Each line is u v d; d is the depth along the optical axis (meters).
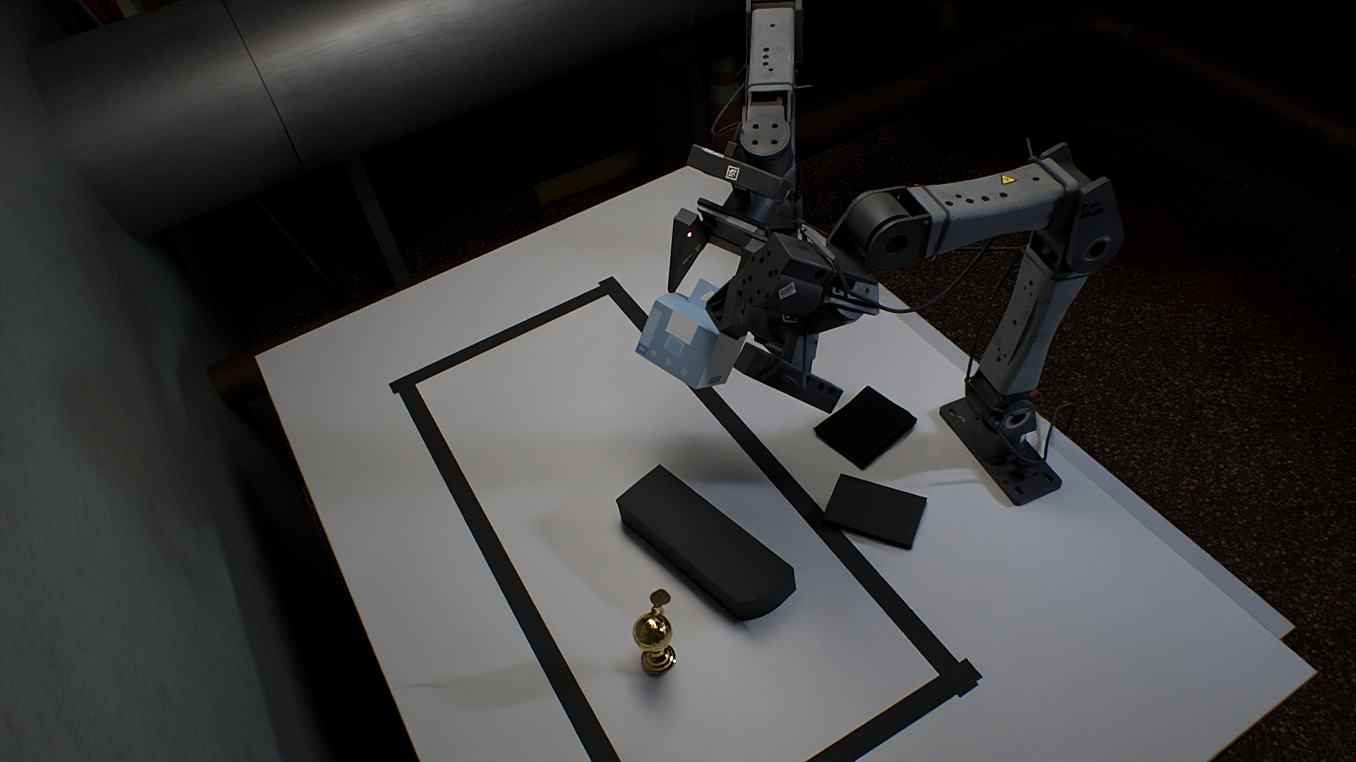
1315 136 2.195
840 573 1.171
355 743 1.587
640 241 1.657
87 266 1.399
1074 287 1.026
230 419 1.941
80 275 1.336
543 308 1.564
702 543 1.162
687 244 1.146
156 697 0.871
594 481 1.308
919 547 1.184
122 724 0.774
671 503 1.208
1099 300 2.622
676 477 1.235
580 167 3.328
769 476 1.283
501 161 3.407
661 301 1.143
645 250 1.639
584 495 1.294
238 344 2.615
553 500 1.293
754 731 1.047
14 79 1.513
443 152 3.491
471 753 1.062
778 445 1.318
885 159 3.174
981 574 1.149
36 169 1.378
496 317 1.561
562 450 1.352
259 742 1.098
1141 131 3.139
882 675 1.075
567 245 1.671
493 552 1.245
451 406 1.434
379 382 1.485
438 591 1.213
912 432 1.309
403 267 2.739
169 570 1.089
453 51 1.889
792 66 1.225
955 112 3.324
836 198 3.056
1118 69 3.410
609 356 1.471
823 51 3.705
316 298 2.986
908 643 1.098
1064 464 1.246
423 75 1.886
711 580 1.127
